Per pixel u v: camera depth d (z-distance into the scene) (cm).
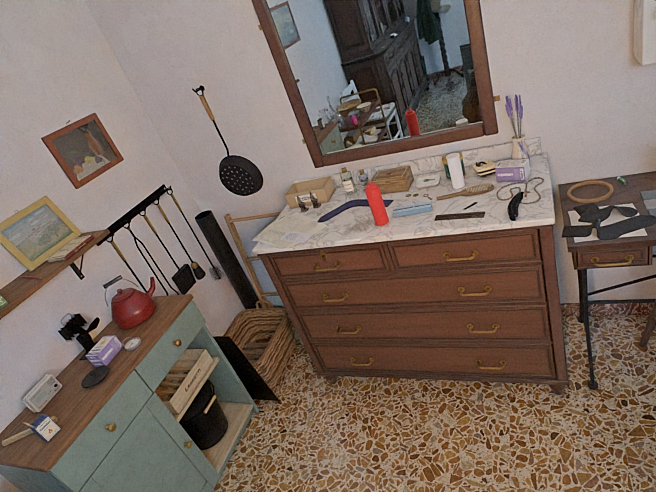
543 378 189.5
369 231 176.1
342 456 202.9
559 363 181.1
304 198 214.4
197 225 262.2
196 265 248.9
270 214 248.2
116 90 221.0
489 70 171.6
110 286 207.7
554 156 185.4
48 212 183.1
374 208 172.8
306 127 208.5
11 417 167.0
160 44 210.9
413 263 175.1
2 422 164.3
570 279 216.5
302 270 196.1
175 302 199.8
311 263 192.0
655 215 154.0
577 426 180.7
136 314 190.9
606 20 154.5
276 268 199.9
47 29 193.1
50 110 190.6
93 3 209.4
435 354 201.1
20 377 170.7
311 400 236.0
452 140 191.0
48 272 165.7
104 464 157.9
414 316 191.5
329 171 222.6
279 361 256.4
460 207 168.9
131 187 223.2
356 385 234.6
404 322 195.4
